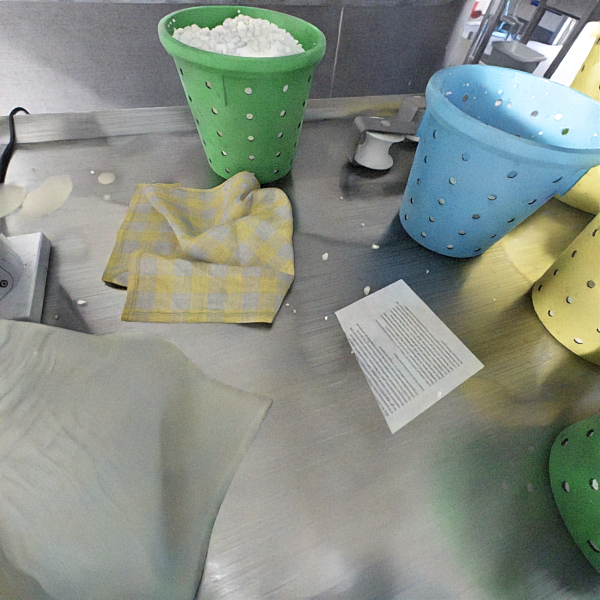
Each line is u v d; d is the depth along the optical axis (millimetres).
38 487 98
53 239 337
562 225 440
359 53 1126
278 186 431
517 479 240
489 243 356
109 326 283
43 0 774
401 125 450
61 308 289
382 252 373
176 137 480
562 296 302
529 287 362
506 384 287
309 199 420
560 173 259
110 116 459
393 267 361
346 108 566
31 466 97
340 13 1007
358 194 437
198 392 248
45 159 418
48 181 392
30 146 431
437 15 1143
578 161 238
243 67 285
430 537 213
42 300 288
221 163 403
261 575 194
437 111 273
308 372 275
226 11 376
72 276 311
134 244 338
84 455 113
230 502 214
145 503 139
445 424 260
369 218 409
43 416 106
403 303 329
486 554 211
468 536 216
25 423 100
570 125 321
